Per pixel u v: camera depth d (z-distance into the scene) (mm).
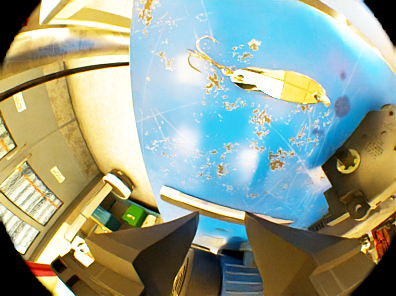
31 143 661
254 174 75
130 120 1075
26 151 590
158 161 92
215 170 82
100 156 1695
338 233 54
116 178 1548
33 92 566
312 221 95
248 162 71
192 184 97
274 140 59
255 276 109
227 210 102
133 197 2214
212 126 65
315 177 64
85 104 1138
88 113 1208
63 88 984
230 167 77
